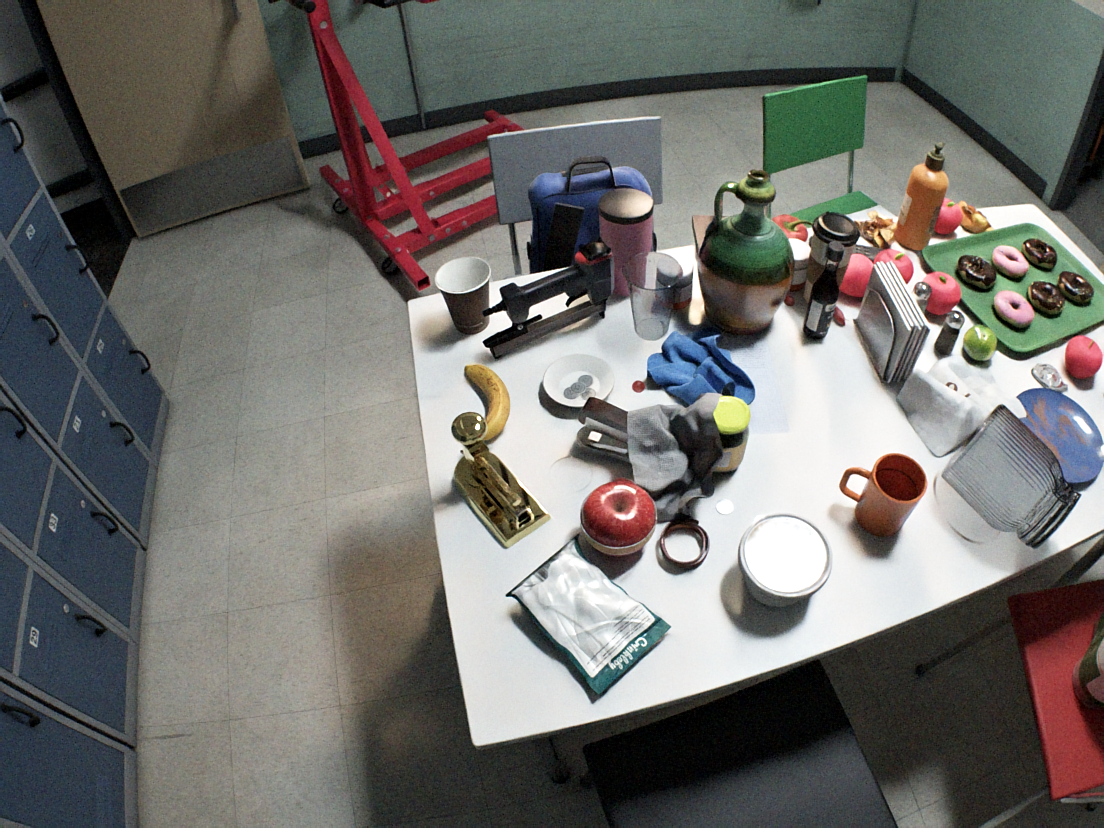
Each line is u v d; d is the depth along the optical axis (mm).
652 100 3278
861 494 876
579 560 838
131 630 1524
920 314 961
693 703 1444
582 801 1315
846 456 964
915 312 968
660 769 954
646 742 984
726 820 892
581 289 1097
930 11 2994
